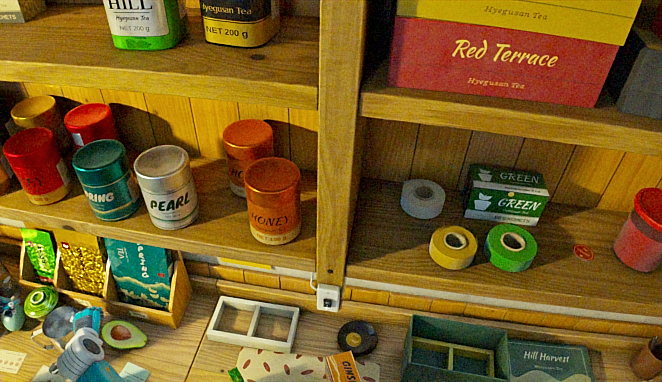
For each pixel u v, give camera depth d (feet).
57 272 3.527
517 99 1.594
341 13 1.390
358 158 2.130
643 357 3.210
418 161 2.611
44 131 2.387
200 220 2.428
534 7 1.362
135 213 2.448
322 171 1.835
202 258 3.666
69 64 1.704
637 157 2.334
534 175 2.455
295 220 2.268
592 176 2.470
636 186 2.459
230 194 2.596
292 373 3.314
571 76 1.503
